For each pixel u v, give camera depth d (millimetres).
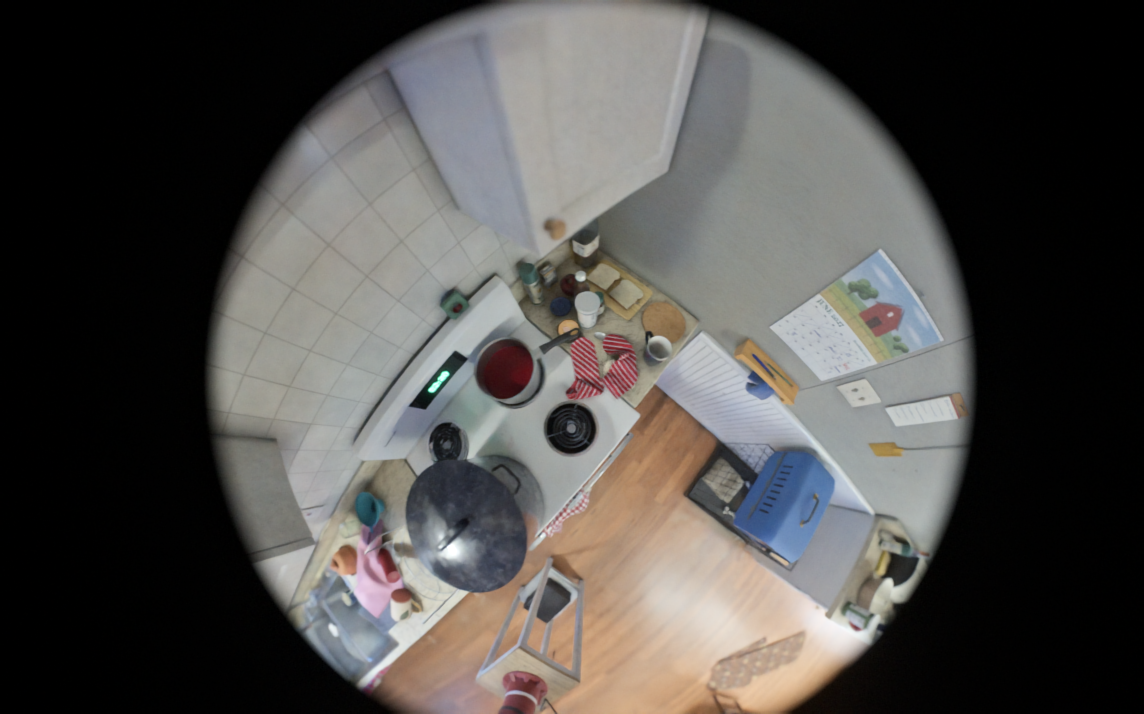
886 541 528
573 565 1387
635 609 1284
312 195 161
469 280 602
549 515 683
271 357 220
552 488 706
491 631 1199
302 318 254
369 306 383
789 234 372
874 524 618
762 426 1048
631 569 1377
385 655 444
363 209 250
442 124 189
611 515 1486
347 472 554
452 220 425
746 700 873
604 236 846
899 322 264
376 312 408
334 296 297
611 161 304
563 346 820
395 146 217
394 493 672
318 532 494
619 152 298
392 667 938
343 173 181
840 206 242
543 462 726
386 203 279
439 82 123
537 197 262
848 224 252
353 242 272
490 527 428
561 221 302
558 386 790
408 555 611
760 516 791
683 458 1585
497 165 218
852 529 728
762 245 446
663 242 677
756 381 758
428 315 555
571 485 709
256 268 138
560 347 860
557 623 1248
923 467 329
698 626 1215
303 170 126
